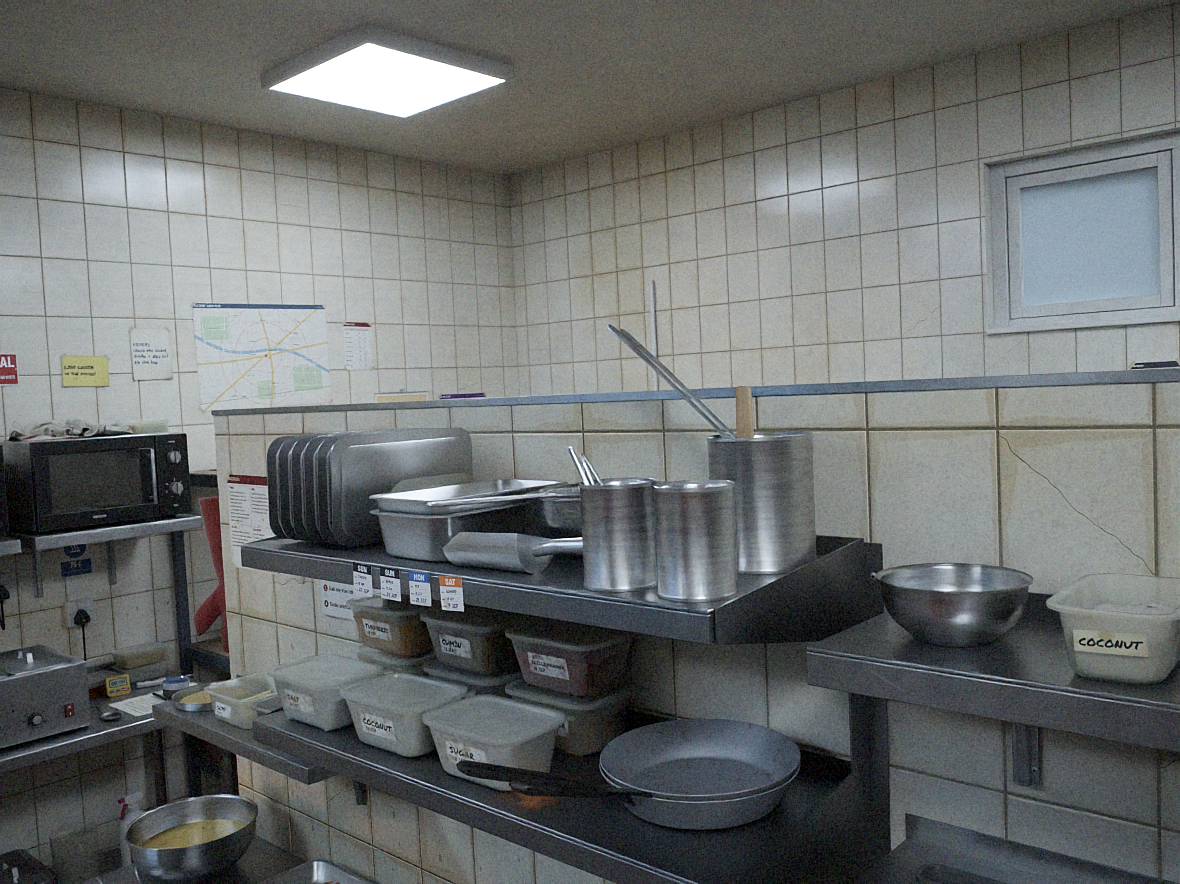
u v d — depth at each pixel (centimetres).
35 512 302.2
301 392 415.5
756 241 409.2
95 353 353.6
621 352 462.0
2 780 330.9
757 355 412.6
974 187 348.1
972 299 351.3
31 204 337.7
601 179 462.8
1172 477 96.3
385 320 447.6
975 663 90.7
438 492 145.3
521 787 92.9
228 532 223.5
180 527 332.1
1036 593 104.9
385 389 447.6
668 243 439.6
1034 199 343.5
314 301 420.5
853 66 352.2
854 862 117.1
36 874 307.5
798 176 394.1
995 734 109.7
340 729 150.1
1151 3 302.3
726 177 416.7
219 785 388.5
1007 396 106.4
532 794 93.1
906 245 366.2
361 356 437.8
